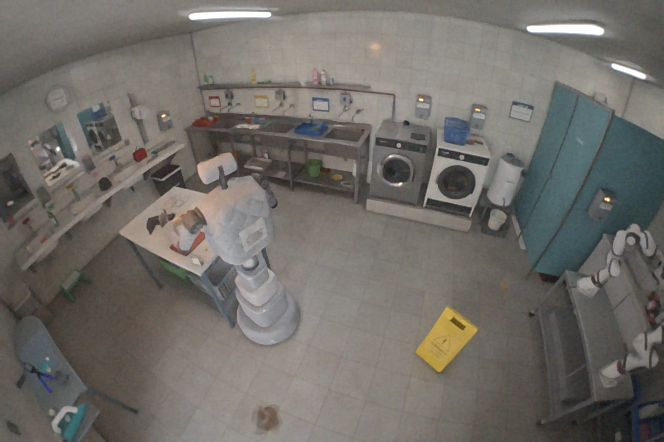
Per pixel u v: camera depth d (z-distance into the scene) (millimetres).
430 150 3370
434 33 2460
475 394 1618
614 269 1195
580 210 1785
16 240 1666
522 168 2635
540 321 1867
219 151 4826
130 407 1401
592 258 1870
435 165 2822
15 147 1512
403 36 2613
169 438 1345
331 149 3357
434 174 2892
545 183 2386
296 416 1596
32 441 447
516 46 2157
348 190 3601
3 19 234
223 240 1343
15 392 641
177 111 3737
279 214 3496
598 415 1054
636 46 611
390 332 2144
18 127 1490
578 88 2054
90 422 740
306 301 2428
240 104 3993
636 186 1370
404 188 3157
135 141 3142
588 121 1578
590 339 1165
